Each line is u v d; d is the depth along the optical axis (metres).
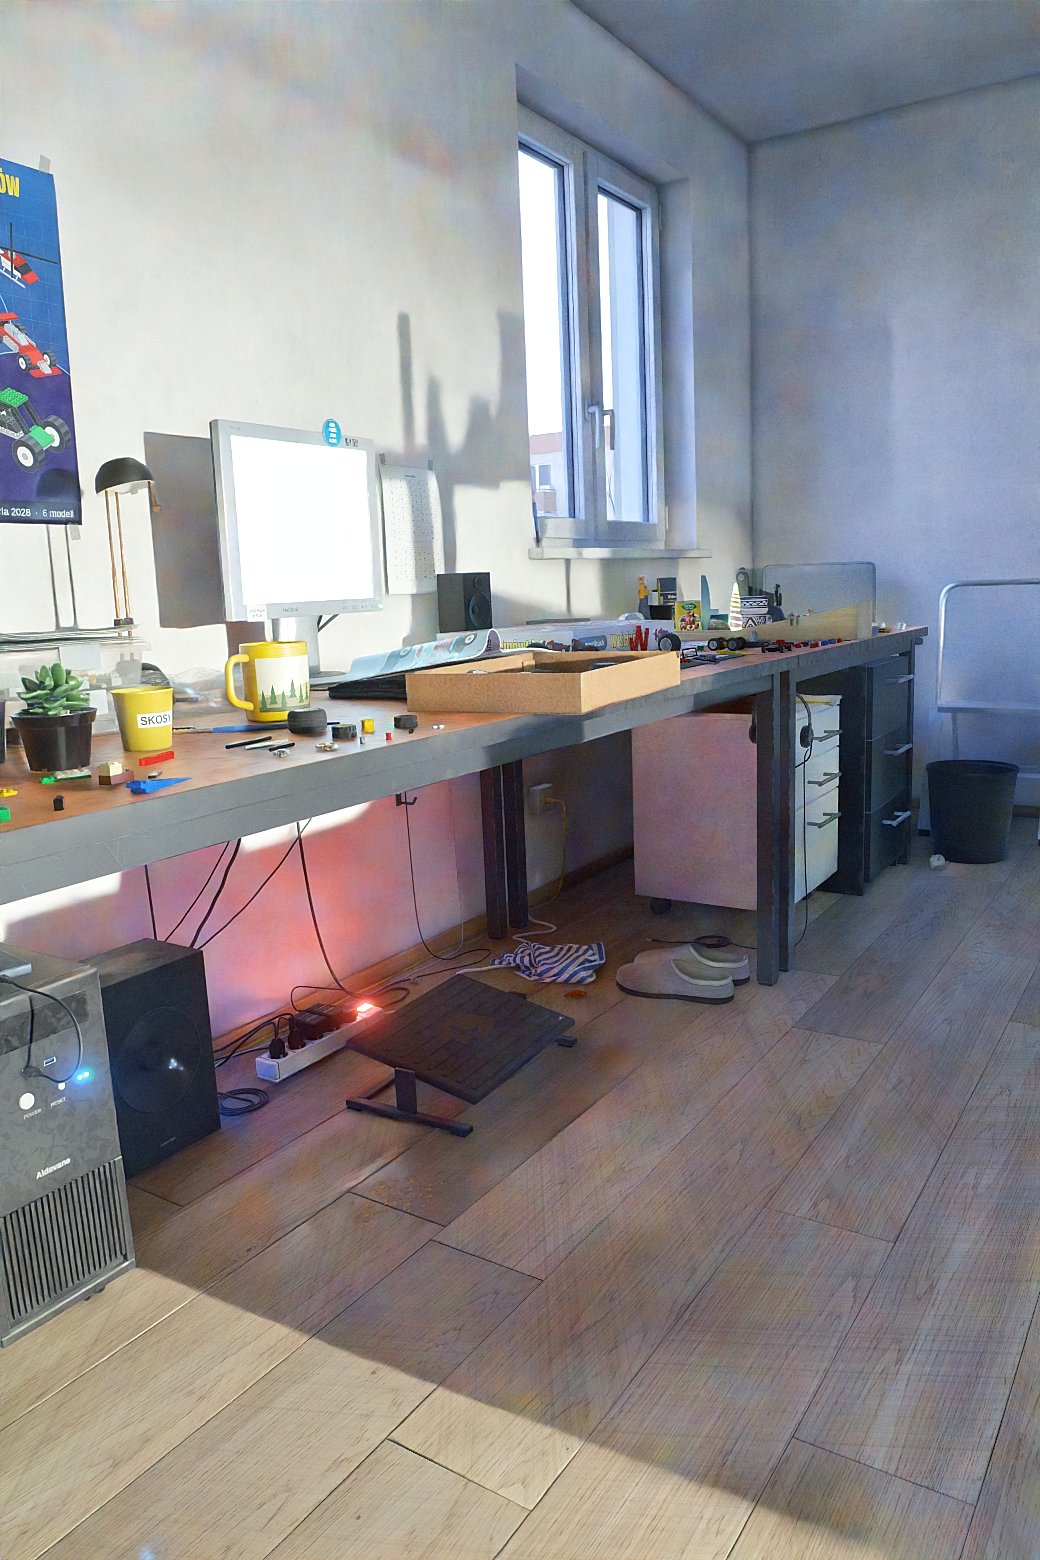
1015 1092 1.916
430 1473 1.137
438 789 2.779
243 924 2.255
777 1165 1.718
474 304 2.768
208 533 2.111
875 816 3.113
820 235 4.061
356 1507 1.096
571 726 1.650
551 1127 1.872
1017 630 3.930
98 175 1.851
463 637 1.810
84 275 1.845
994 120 3.676
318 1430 1.203
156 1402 1.253
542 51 2.945
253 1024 2.277
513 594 3.003
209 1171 1.767
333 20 2.285
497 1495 1.105
